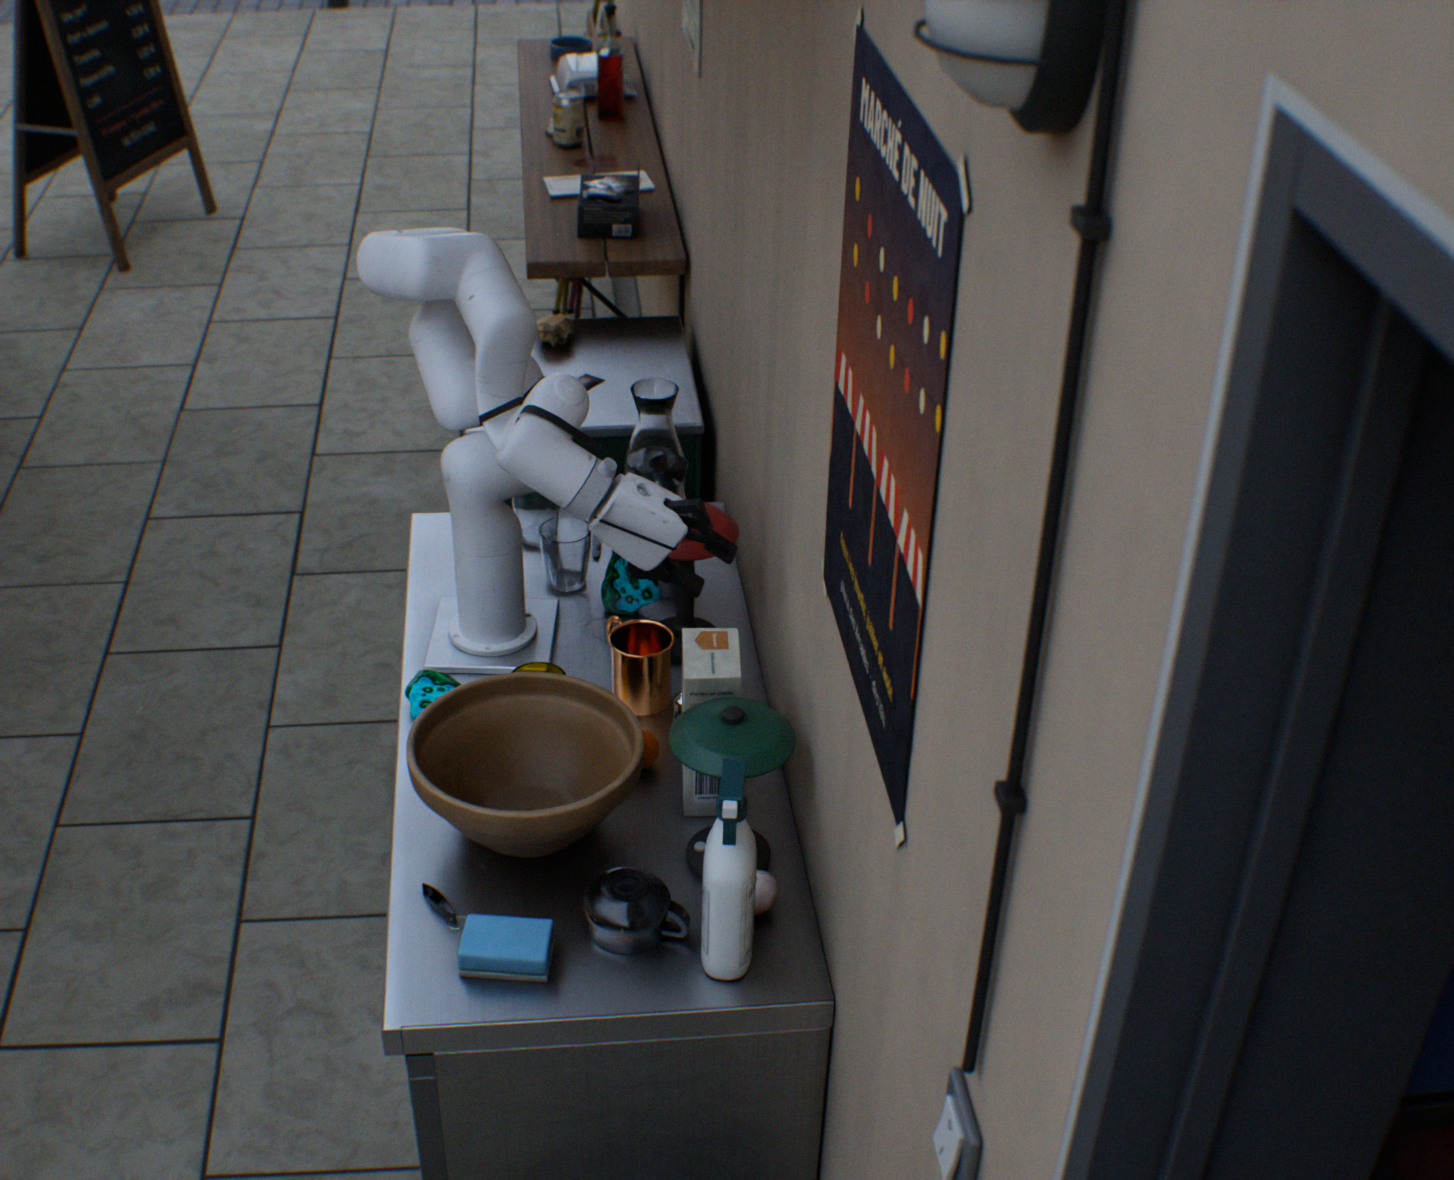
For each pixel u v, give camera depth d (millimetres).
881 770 1627
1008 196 1128
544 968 1952
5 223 6220
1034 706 1125
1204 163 798
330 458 4789
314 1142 2855
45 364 5249
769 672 2402
